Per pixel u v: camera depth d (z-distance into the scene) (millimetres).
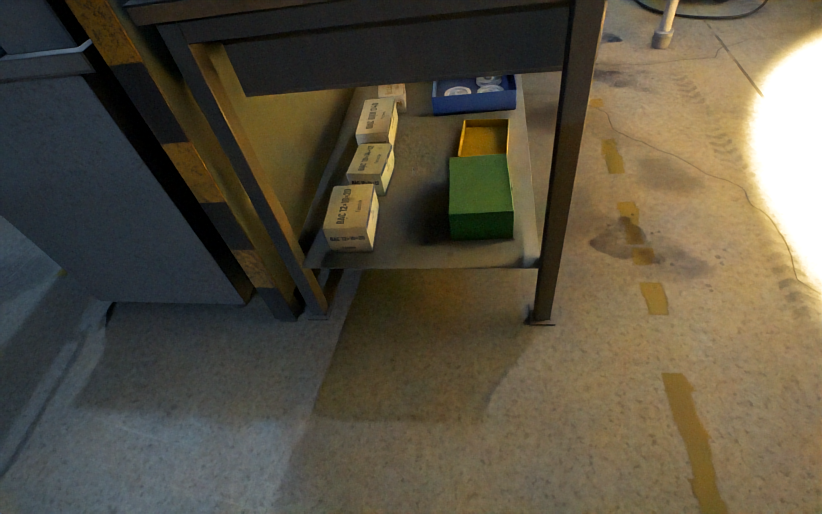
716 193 1348
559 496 886
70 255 1217
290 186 1228
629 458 911
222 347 1258
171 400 1170
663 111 1655
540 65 706
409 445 999
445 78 744
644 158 1501
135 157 903
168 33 681
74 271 1279
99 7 639
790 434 893
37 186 1011
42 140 899
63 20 692
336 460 1002
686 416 945
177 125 785
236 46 746
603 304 1158
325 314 1266
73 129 866
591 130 1646
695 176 1408
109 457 1090
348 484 964
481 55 706
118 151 896
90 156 917
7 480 1092
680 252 1227
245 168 875
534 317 1151
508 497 899
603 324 1120
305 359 1190
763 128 1507
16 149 929
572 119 706
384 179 1218
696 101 1664
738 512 822
